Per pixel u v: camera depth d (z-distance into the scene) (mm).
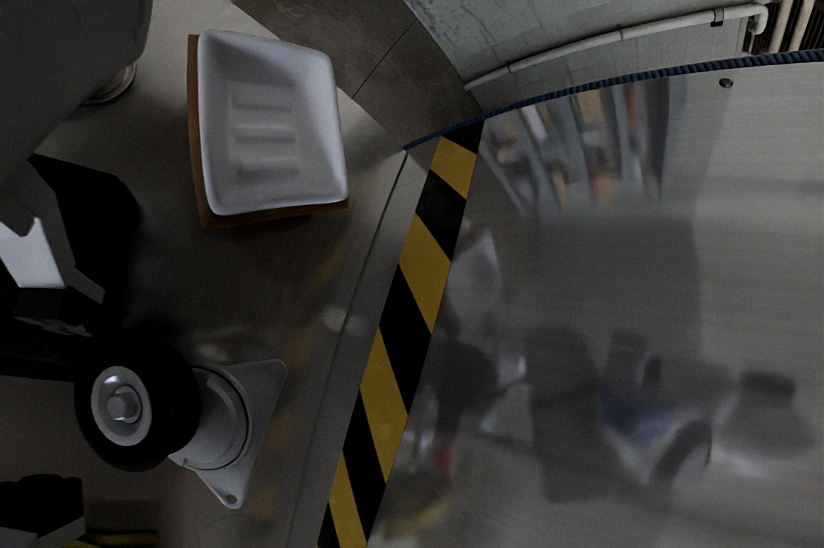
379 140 217
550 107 139
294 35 793
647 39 853
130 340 67
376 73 1198
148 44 66
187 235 117
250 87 108
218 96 88
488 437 106
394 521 117
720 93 56
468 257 149
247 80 104
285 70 111
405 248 191
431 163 209
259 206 109
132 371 65
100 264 66
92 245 58
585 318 95
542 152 134
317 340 194
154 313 106
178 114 95
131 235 91
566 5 924
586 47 1119
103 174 57
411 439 132
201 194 95
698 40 633
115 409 57
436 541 98
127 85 66
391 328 172
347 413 174
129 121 75
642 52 960
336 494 153
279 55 99
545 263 115
